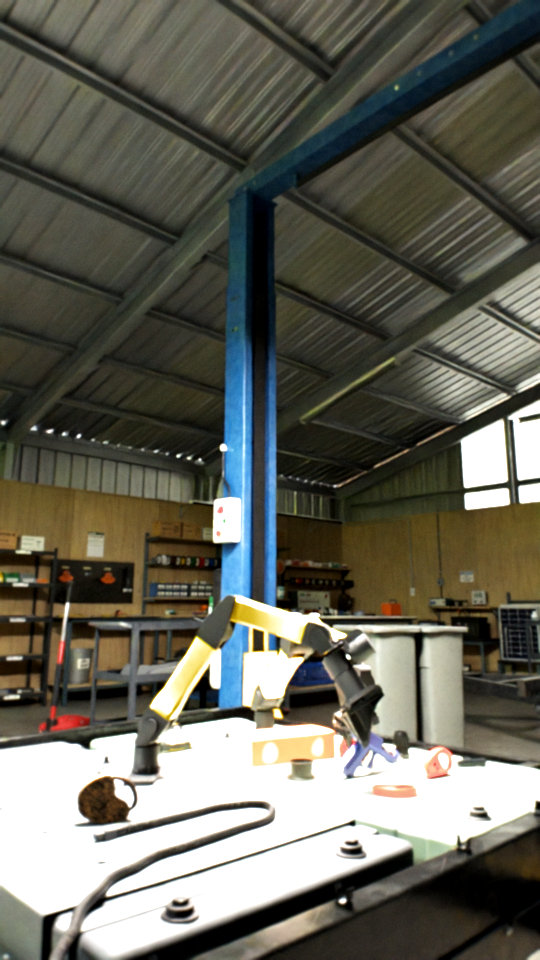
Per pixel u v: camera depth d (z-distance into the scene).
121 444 8.983
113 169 5.010
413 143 5.233
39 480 8.166
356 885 1.045
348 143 4.101
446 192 5.810
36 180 4.893
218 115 4.723
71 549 8.024
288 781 1.576
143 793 1.451
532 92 4.996
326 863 1.059
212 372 7.739
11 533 7.175
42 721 6.090
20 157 4.737
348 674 1.542
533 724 5.913
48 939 0.855
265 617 1.608
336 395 8.055
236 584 4.016
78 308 6.322
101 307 6.365
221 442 9.464
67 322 6.479
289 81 4.601
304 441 9.977
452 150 5.420
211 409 8.577
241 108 4.705
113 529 8.445
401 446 10.596
